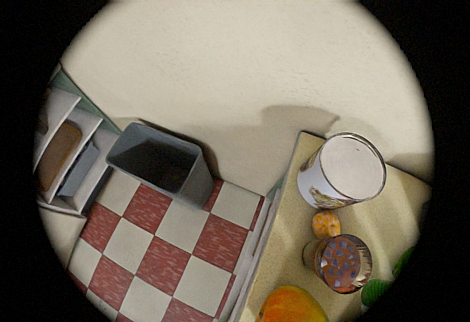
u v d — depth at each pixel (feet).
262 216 3.721
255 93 1.390
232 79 1.353
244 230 4.007
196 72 1.435
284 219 1.235
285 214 1.248
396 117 1.013
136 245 3.868
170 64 1.461
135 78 1.866
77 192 3.843
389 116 1.035
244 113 1.678
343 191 0.911
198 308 3.389
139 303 3.388
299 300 0.806
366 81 0.918
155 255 3.794
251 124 1.793
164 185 4.388
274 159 2.287
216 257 3.791
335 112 1.222
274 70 1.132
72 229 3.531
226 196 4.305
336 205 1.051
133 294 3.457
